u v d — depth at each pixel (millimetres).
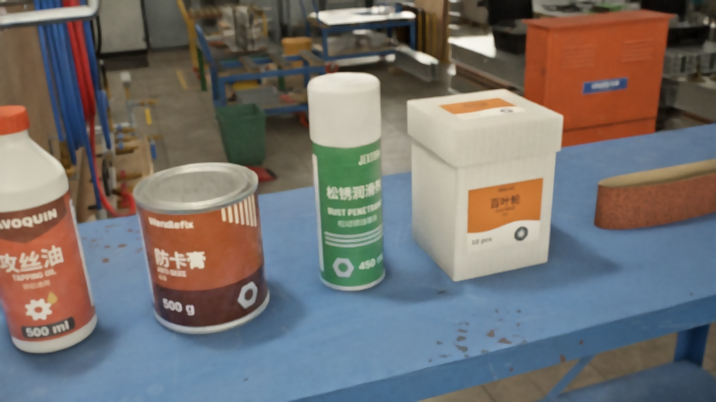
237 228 587
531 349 584
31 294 560
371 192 636
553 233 766
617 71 3343
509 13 6381
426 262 714
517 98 706
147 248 596
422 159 702
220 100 5898
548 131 644
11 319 574
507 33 6034
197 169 648
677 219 783
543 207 678
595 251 723
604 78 3333
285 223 815
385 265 712
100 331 616
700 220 783
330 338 594
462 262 670
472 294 653
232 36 6600
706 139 1042
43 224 546
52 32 1388
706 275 669
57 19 1021
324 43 8019
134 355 580
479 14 10757
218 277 591
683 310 630
